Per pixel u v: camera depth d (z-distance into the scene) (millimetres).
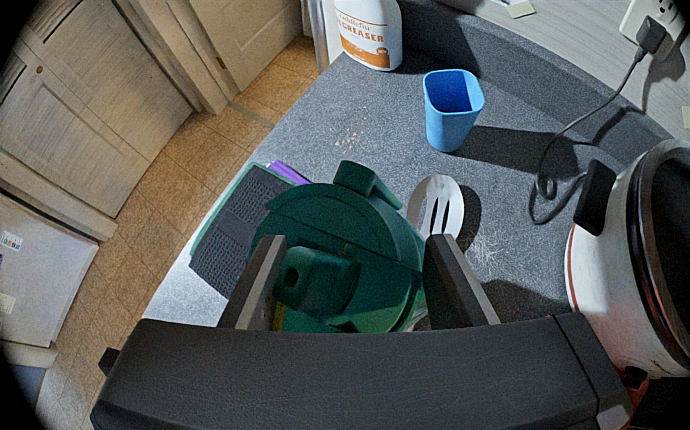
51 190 1044
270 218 141
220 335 56
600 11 259
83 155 1191
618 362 263
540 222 386
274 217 141
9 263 871
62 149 1063
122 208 1559
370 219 120
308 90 499
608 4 243
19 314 967
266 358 52
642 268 200
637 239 208
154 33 1101
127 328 1324
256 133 1597
